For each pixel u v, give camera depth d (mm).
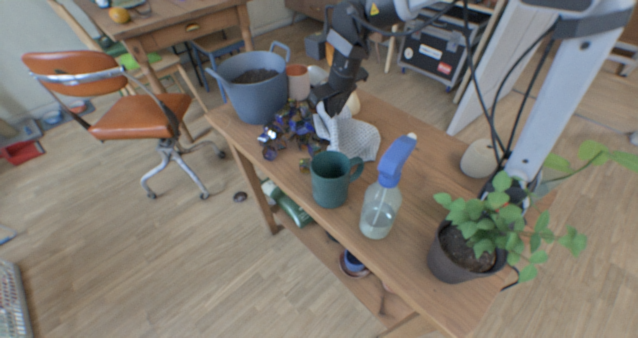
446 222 407
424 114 1971
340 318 1108
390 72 2366
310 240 1114
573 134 1804
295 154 630
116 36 1157
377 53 2426
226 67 665
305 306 1140
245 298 1166
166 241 1349
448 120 1921
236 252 1304
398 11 317
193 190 1556
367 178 579
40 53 781
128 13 1217
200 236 1363
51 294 1190
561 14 226
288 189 565
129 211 1470
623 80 2229
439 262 393
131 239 1360
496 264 369
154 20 1233
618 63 2414
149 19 1243
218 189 1557
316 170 516
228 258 1285
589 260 1242
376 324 1091
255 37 2900
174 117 1092
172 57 1624
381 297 959
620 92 2116
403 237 488
